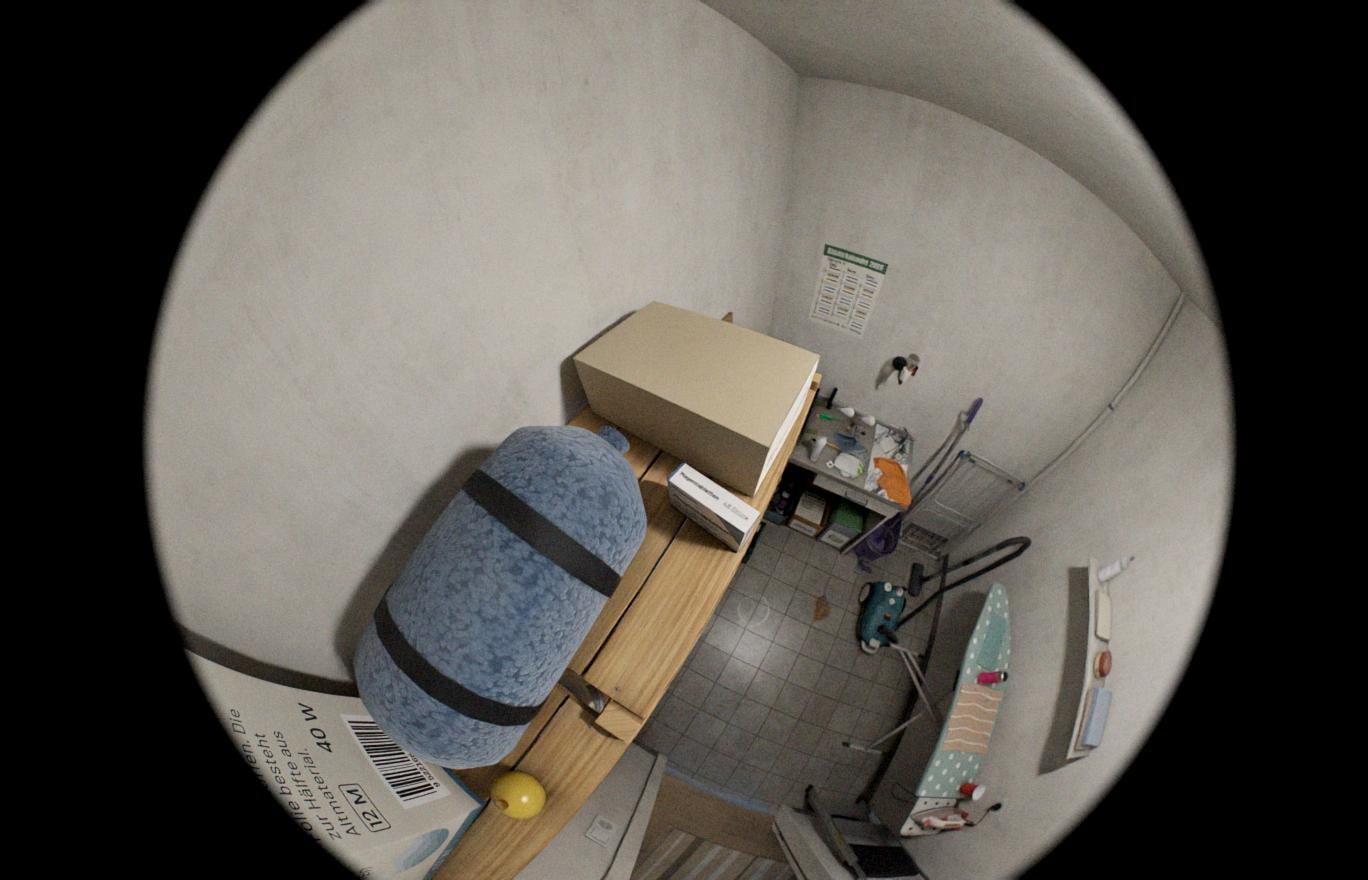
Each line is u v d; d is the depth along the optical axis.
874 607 1.605
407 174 0.141
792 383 0.383
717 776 1.169
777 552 2.086
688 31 0.238
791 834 0.699
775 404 0.360
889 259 1.028
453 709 0.130
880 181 0.807
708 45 0.290
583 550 0.227
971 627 1.213
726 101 0.441
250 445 0.089
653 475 0.443
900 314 1.173
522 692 0.173
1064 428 0.876
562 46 0.152
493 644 0.167
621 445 0.349
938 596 1.734
